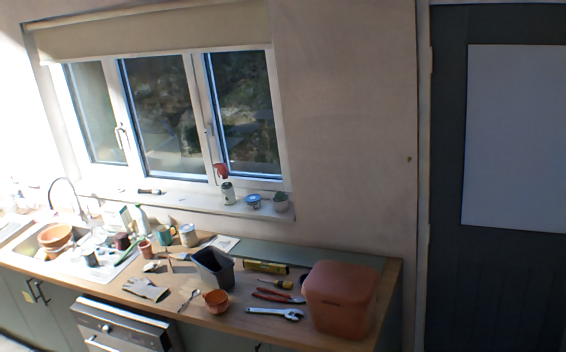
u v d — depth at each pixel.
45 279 2.336
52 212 2.966
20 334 2.974
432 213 1.989
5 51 2.597
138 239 2.482
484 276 2.035
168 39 2.168
